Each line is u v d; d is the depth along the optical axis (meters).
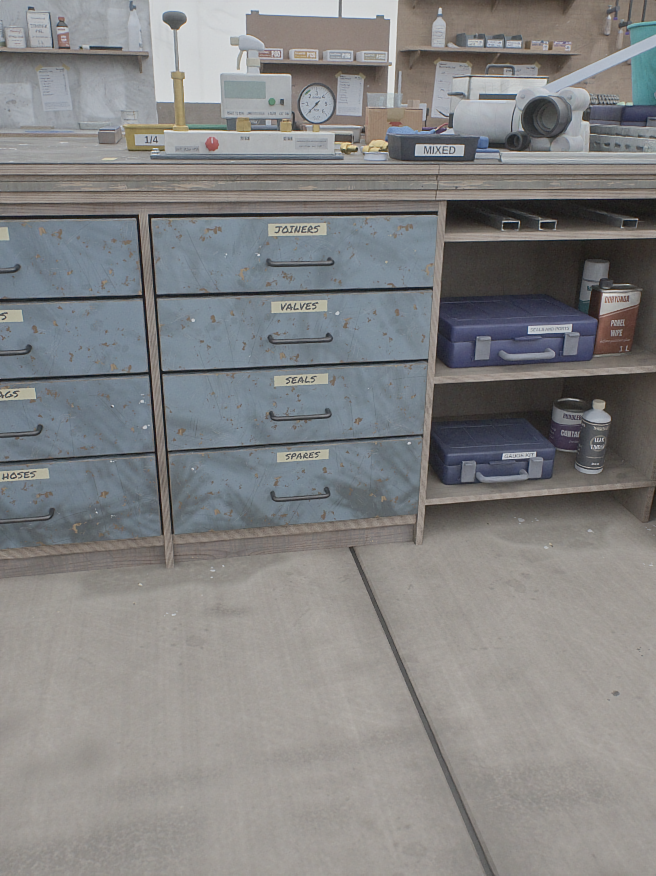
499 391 2.456
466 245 2.249
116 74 4.156
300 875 1.131
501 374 1.841
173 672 1.528
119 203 1.528
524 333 1.867
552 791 1.277
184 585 1.803
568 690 1.498
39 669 1.531
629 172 1.684
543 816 1.232
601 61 2.286
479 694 1.484
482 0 4.362
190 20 4.462
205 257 1.583
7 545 1.743
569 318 1.904
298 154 1.655
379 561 1.909
